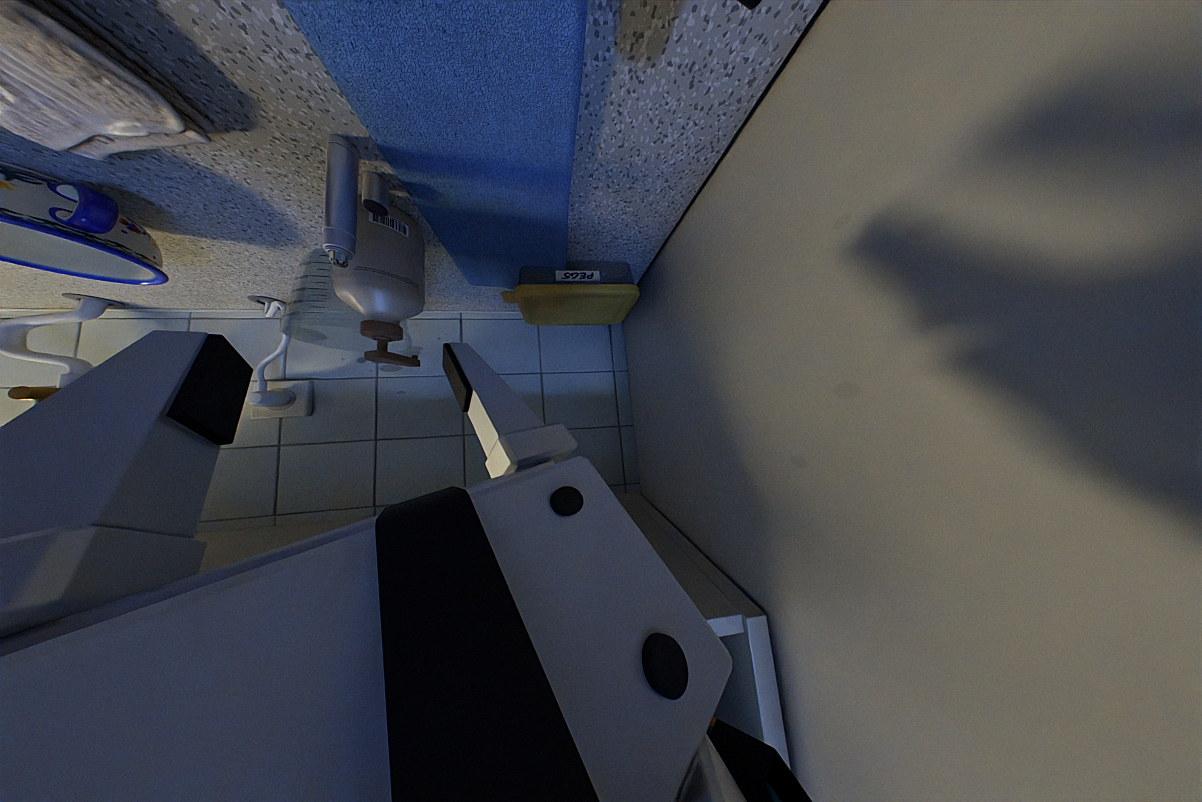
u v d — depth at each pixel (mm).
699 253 237
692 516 282
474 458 431
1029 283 77
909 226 101
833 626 140
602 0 117
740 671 189
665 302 311
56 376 373
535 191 209
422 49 126
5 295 339
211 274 314
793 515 160
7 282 311
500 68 134
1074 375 71
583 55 130
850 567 130
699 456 260
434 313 455
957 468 93
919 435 102
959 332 91
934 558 100
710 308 227
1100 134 66
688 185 219
